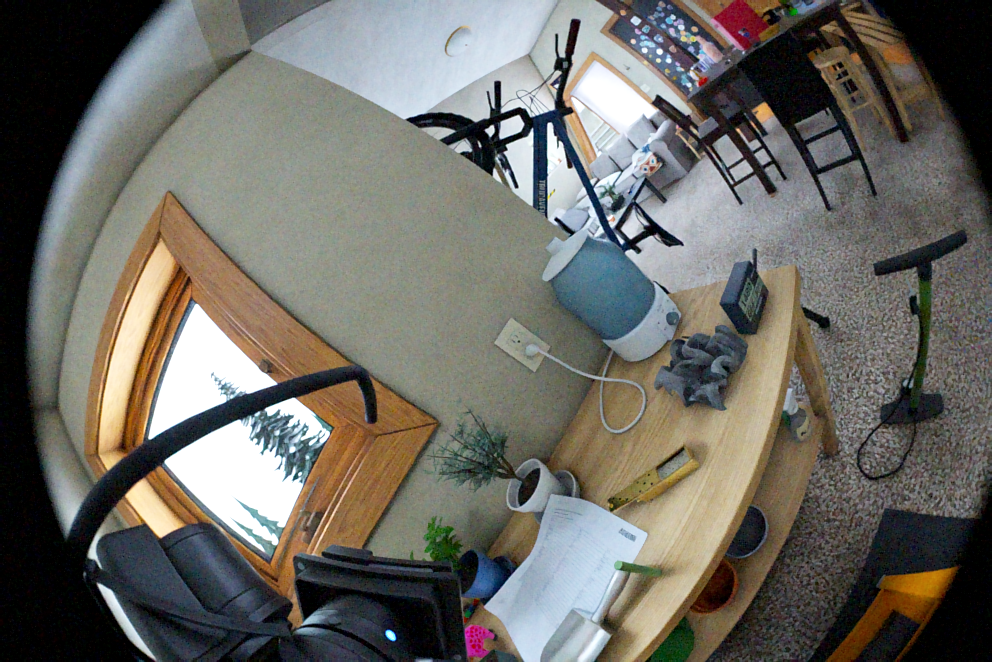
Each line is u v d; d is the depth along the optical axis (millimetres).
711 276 1645
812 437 466
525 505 438
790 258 1081
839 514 406
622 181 3572
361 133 523
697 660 319
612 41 2344
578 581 343
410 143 565
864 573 206
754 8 868
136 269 270
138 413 349
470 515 576
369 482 494
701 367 401
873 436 415
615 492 417
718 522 246
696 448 342
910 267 169
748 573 403
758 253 1328
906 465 252
